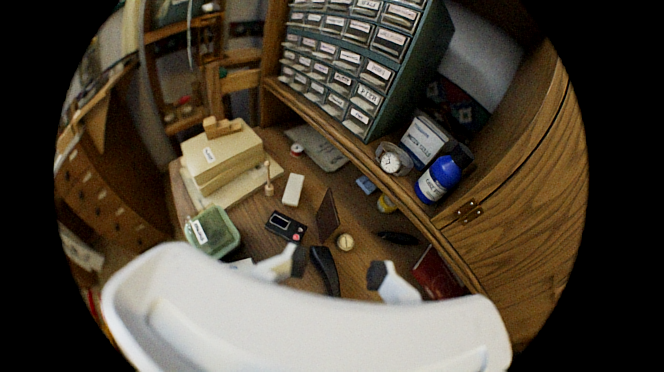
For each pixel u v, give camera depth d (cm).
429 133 22.6
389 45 19.5
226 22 38.1
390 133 32.2
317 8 21.1
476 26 13.7
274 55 34.7
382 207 41.3
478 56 18.7
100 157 19.9
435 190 19.5
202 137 33.0
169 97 68.1
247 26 69.5
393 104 22.5
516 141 7.9
